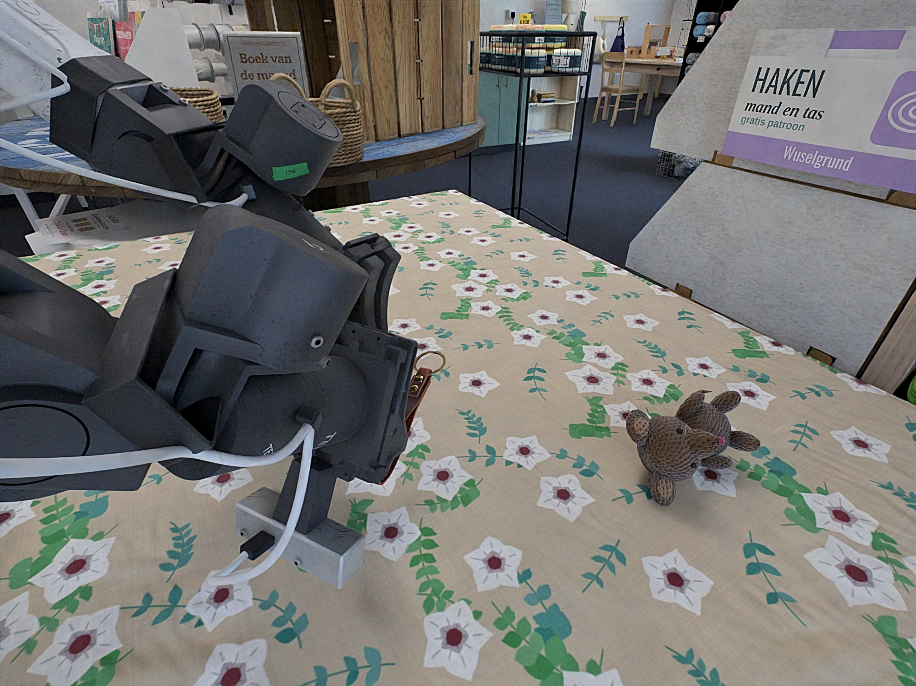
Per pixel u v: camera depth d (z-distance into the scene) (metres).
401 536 0.393
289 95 0.354
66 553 0.382
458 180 4.065
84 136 0.336
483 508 0.416
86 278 0.800
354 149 1.284
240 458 0.192
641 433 0.421
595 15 7.847
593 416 0.517
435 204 1.154
